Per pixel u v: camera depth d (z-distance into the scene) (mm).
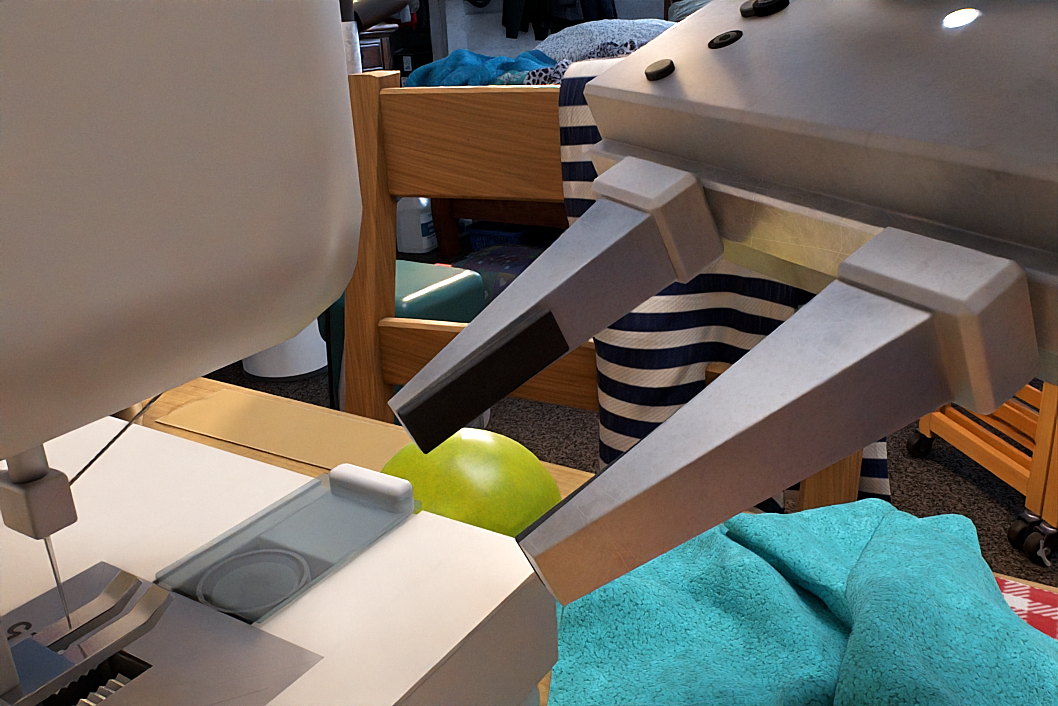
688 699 283
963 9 156
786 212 156
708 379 575
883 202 142
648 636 311
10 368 107
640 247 172
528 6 5346
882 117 139
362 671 176
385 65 4541
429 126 646
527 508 303
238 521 230
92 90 109
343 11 955
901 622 266
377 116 652
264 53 129
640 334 561
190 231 123
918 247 127
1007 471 1723
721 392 126
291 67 134
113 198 113
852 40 165
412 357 683
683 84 181
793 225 157
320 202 142
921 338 120
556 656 220
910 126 134
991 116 127
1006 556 1667
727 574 320
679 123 178
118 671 189
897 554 311
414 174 662
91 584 207
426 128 647
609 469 124
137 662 184
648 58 200
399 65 5844
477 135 635
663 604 318
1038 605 320
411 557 211
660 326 558
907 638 262
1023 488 1686
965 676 259
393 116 652
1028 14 146
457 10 5497
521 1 5294
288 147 135
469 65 3399
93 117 110
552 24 5407
